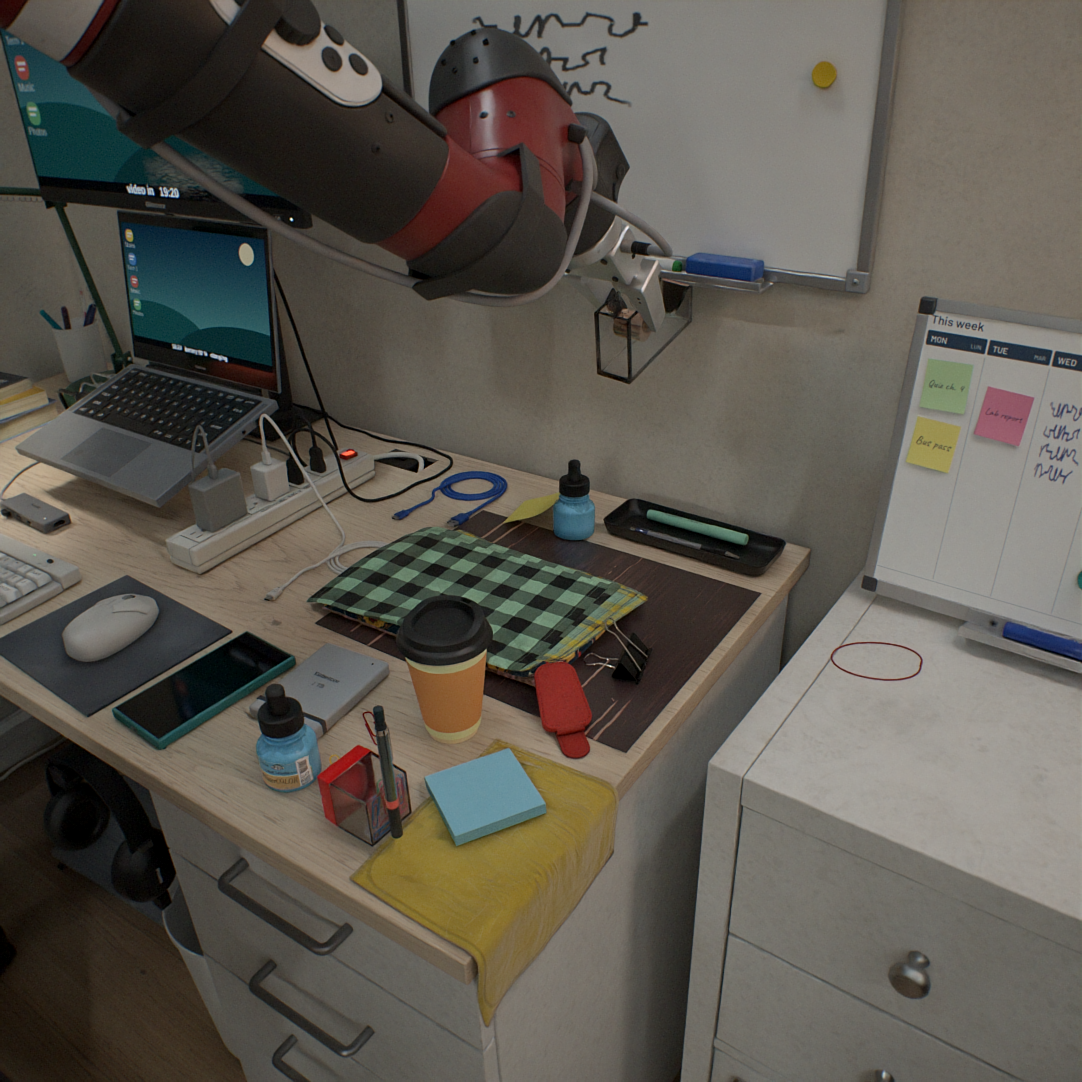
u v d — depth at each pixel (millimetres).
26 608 1045
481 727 862
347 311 1419
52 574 1079
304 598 1056
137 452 1214
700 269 1022
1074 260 860
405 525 1195
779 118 943
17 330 1720
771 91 935
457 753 833
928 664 912
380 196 523
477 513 1213
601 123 739
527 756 822
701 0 934
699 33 949
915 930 753
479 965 654
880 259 959
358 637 986
